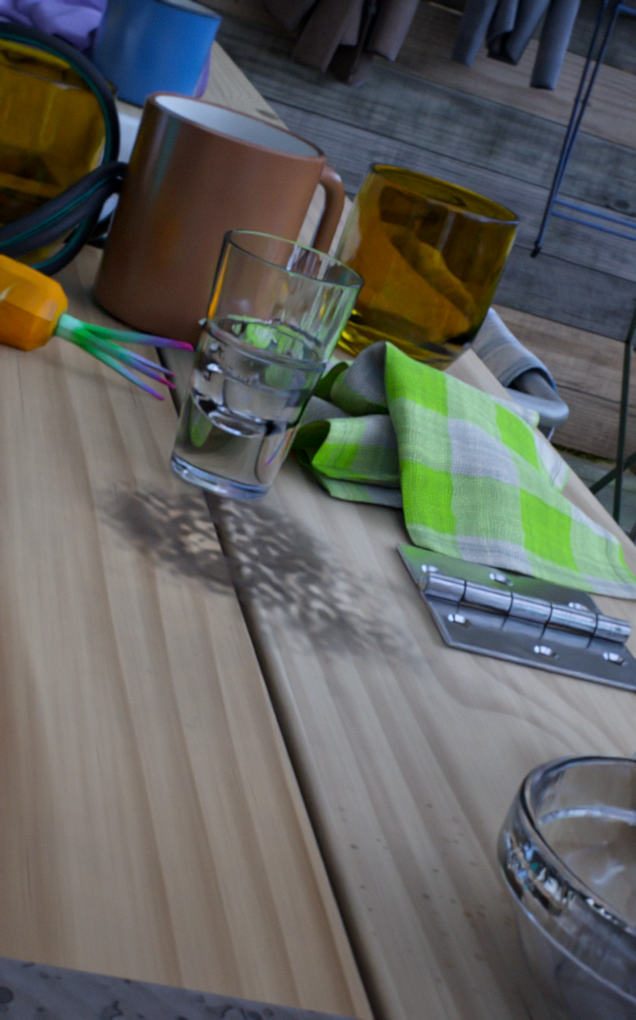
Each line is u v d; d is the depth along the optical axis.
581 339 4.246
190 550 0.569
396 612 0.580
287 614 0.548
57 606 0.499
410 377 0.687
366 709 0.505
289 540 0.608
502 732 0.522
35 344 0.696
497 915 0.424
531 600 0.607
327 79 3.900
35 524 0.546
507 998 0.393
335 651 0.535
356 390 0.695
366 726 0.495
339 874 0.421
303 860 0.418
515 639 0.587
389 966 0.389
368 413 0.707
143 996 0.202
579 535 0.690
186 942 0.371
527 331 4.214
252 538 0.596
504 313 4.186
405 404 0.677
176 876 0.393
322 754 0.470
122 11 1.315
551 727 0.537
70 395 0.670
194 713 0.467
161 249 0.762
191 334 0.773
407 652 0.553
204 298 0.768
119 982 0.203
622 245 4.170
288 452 0.696
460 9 3.895
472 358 0.950
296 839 0.425
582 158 4.071
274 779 0.449
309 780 0.459
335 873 0.422
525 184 4.071
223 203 0.752
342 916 0.410
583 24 3.955
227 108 0.816
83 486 0.589
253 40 3.840
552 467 0.744
